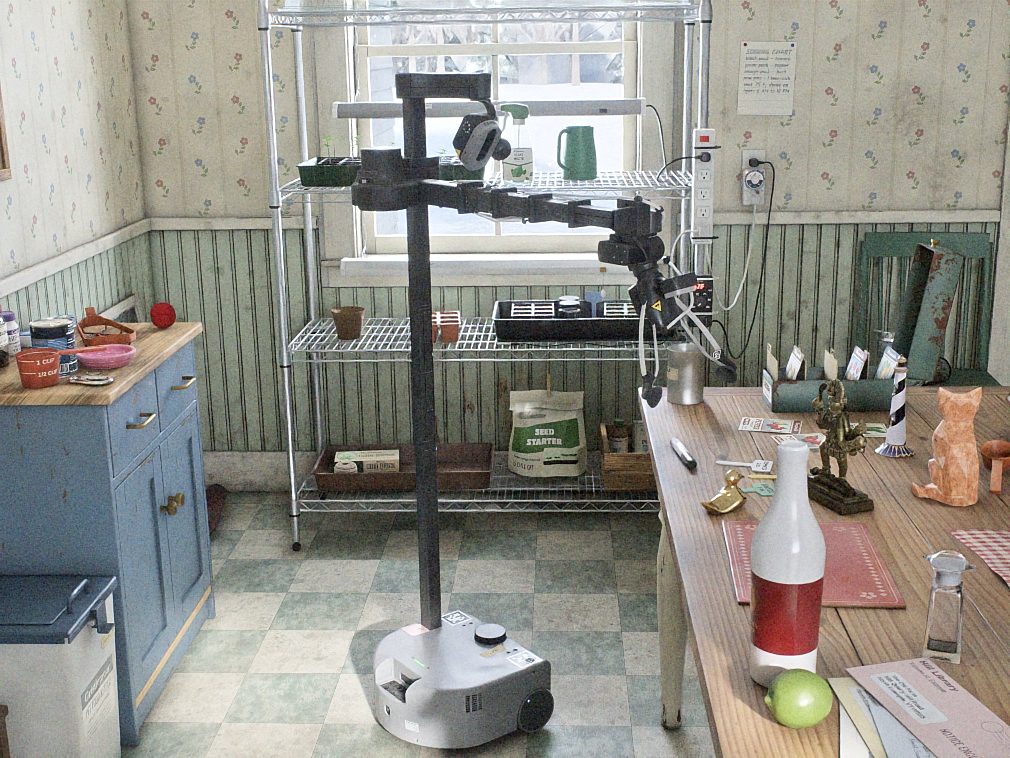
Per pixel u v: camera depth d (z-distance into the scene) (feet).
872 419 7.899
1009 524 6.163
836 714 4.453
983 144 12.669
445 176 11.492
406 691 8.625
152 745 8.875
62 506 8.412
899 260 12.978
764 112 12.672
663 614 8.716
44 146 10.636
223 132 12.956
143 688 9.013
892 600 5.310
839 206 12.889
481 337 12.168
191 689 9.644
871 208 12.881
